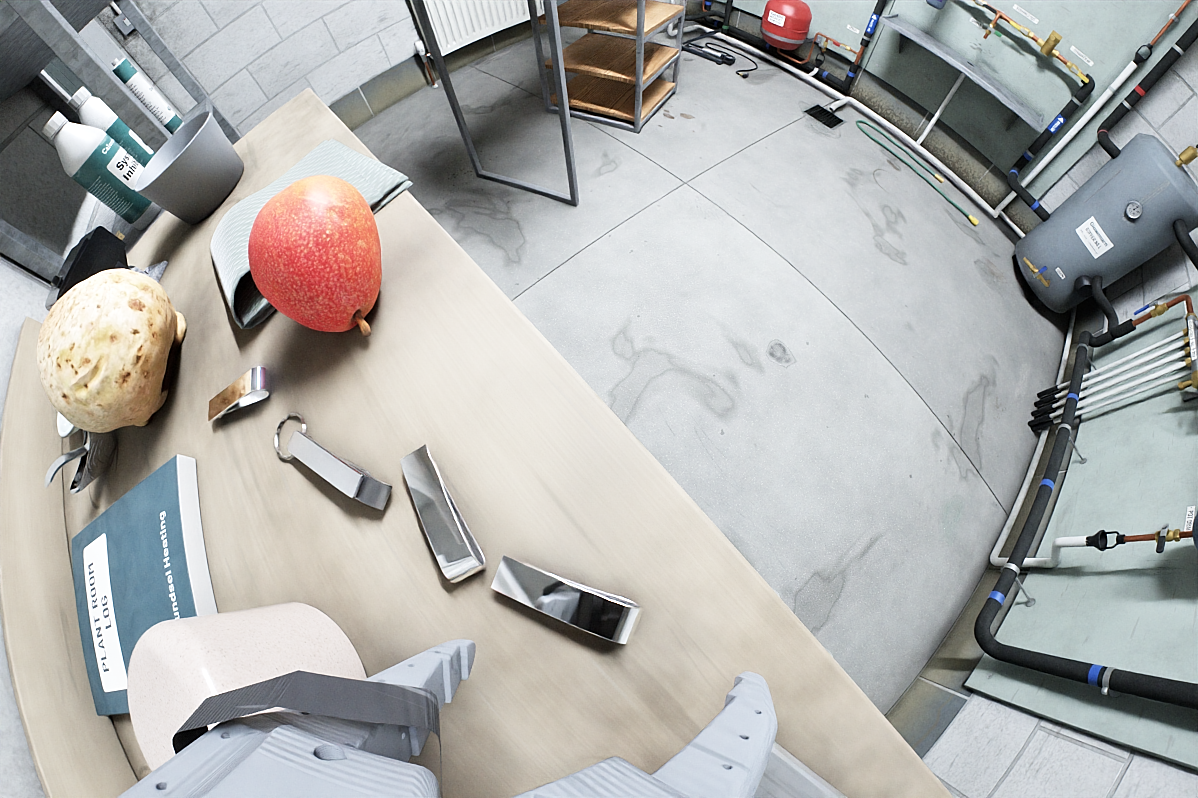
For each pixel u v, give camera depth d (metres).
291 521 0.159
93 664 0.115
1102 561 0.421
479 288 0.190
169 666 0.066
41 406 0.180
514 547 0.151
